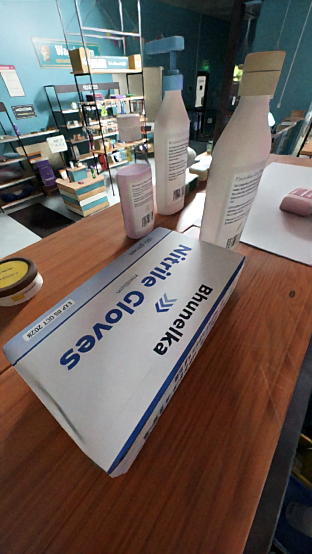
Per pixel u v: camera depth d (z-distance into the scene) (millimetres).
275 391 172
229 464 141
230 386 176
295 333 210
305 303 237
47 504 131
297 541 721
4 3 3360
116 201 4369
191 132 8267
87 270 296
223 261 199
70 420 109
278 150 5126
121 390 119
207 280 181
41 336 147
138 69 3749
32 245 349
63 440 154
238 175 191
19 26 3600
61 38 4103
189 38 6453
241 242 330
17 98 4007
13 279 244
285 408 163
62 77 4406
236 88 2799
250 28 7451
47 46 3992
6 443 154
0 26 3437
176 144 315
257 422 157
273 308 233
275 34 5150
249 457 143
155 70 6109
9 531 123
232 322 222
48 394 120
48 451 150
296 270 277
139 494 132
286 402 166
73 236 365
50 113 4535
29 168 4678
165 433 155
